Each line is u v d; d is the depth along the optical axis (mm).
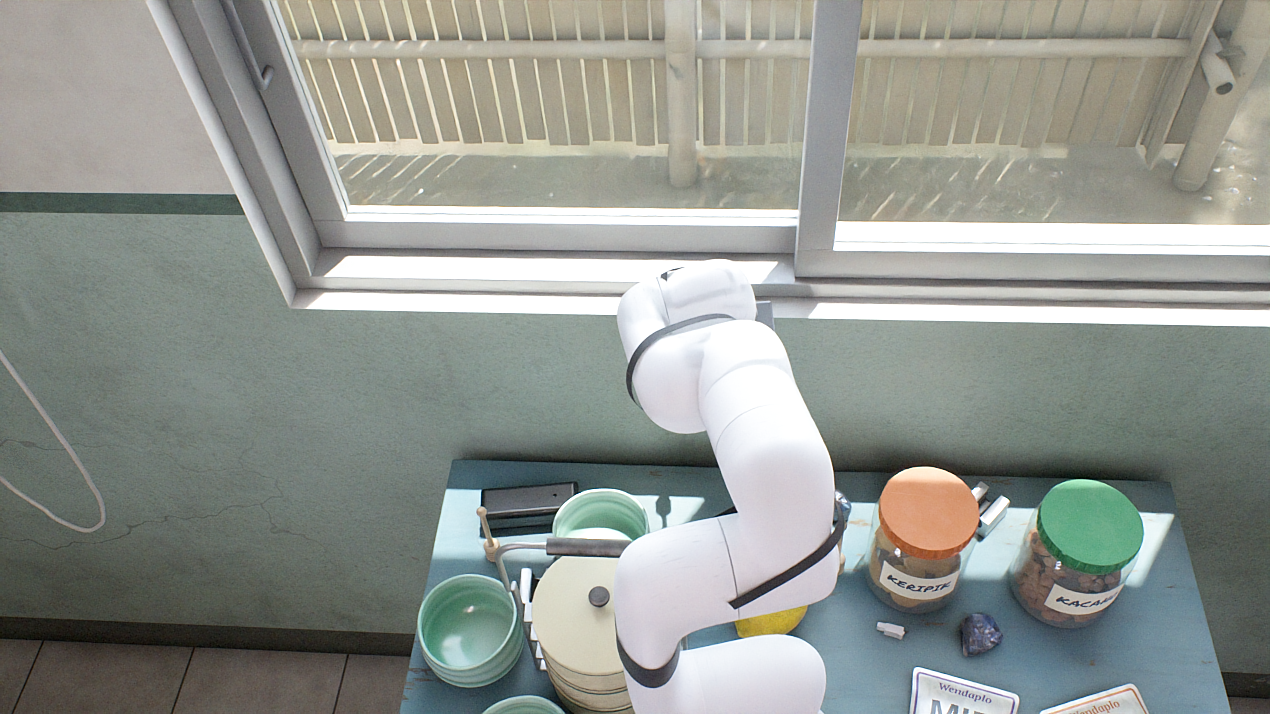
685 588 819
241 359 1365
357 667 2060
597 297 1262
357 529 1692
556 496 1382
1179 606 1287
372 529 1688
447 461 1518
